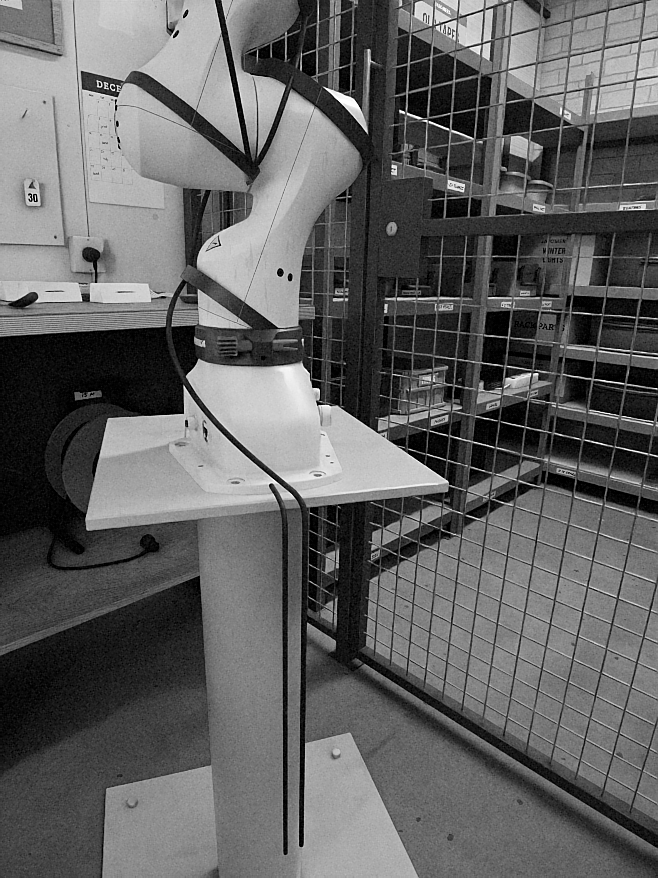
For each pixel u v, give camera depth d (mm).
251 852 754
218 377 549
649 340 2252
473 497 2190
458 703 1179
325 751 1117
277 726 699
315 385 1423
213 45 471
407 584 1776
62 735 1144
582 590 1758
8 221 1218
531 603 1682
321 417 584
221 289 541
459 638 1510
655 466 2622
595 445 2896
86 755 1098
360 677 1352
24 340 1282
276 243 539
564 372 2584
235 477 515
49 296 1021
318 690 1305
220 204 1563
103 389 1325
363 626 1338
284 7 494
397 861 897
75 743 1126
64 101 1251
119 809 973
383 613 1617
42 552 1271
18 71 1170
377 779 1068
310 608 1621
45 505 1405
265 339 545
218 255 538
